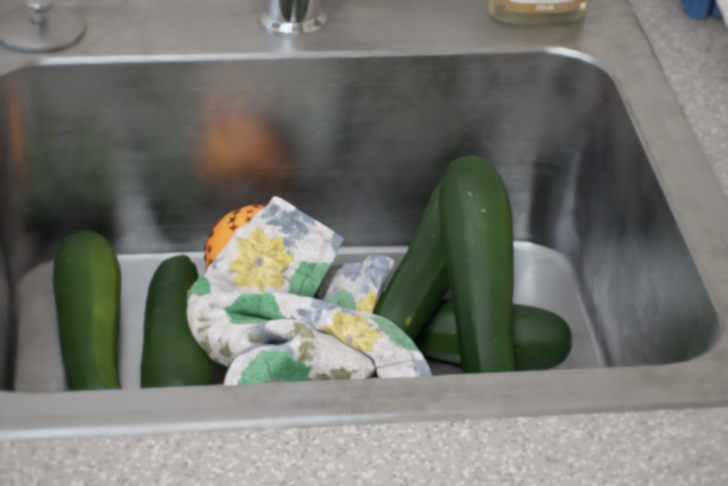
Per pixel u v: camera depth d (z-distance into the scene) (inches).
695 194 47.68
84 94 52.67
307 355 46.57
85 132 53.32
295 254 51.43
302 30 53.48
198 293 51.53
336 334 48.08
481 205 50.20
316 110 53.86
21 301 53.76
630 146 50.89
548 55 53.79
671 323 47.08
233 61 52.69
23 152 53.07
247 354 46.88
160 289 51.90
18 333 52.53
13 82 51.86
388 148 54.84
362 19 54.66
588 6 55.93
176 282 52.11
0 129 52.03
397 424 39.93
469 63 53.65
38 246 54.81
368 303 50.06
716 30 55.21
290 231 51.63
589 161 54.53
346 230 56.20
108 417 39.49
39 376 51.02
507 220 50.48
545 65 53.96
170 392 40.35
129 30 53.52
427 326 51.30
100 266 52.23
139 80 52.65
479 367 49.21
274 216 51.61
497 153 55.40
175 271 52.62
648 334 48.94
